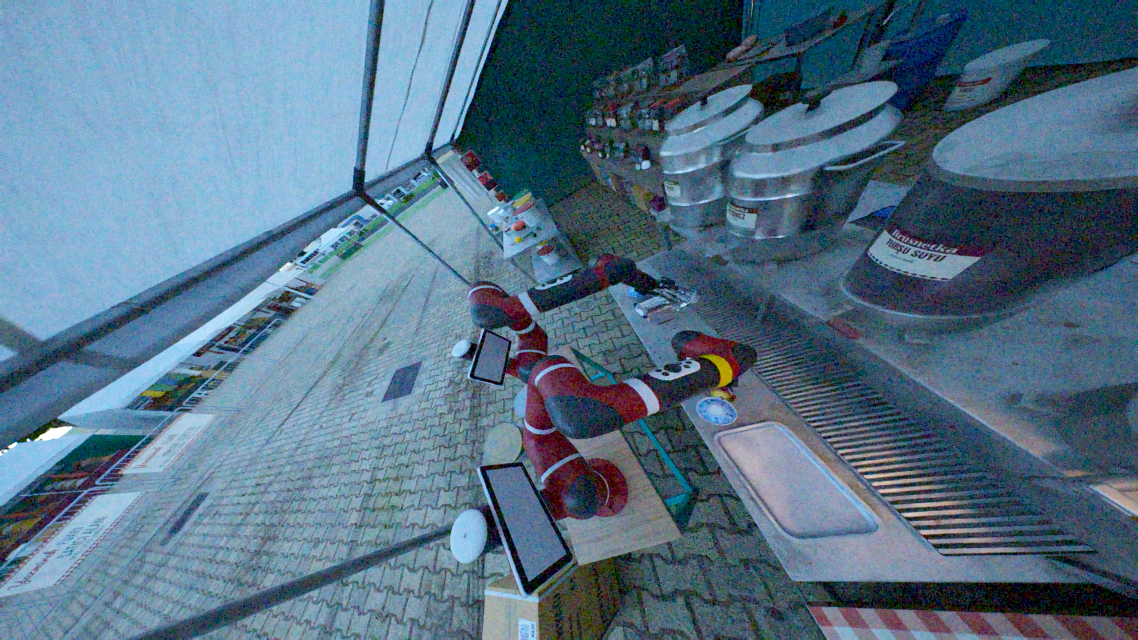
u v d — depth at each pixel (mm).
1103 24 1492
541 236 2386
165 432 5877
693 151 708
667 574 1103
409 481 2201
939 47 1764
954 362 428
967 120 1770
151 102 400
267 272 785
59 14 289
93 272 449
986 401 386
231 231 696
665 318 1120
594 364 1563
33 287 389
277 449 4046
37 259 377
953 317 406
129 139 401
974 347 427
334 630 1684
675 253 1319
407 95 1382
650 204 2757
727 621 952
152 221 494
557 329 2518
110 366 478
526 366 897
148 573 3526
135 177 433
